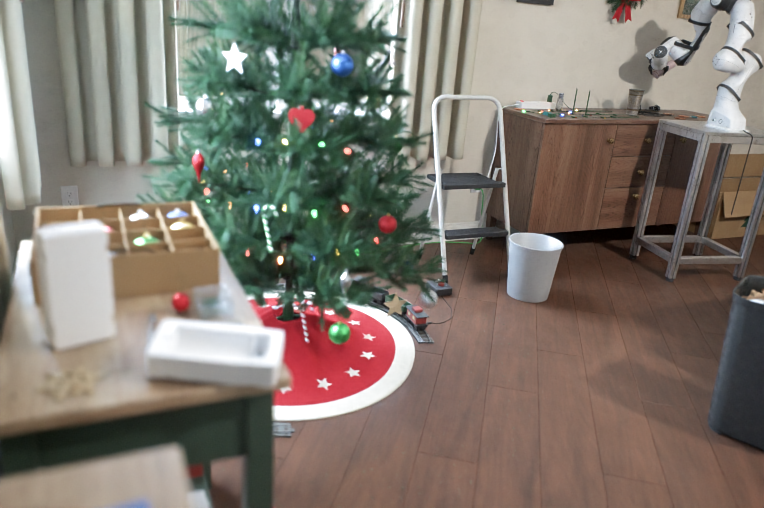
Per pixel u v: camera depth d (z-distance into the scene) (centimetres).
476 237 328.3
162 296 118.8
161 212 145.9
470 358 253.2
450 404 221.7
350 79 211.6
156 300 117.0
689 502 183.9
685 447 208.6
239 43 193.9
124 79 270.9
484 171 380.9
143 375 93.5
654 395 237.4
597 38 380.1
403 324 276.2
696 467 199.2
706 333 291.3
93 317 100.0
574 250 387.4
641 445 207.8
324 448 194.3
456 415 215.8
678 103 424.2
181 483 61.9
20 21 214.1
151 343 92.8
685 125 337.6
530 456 198.2
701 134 323.5
